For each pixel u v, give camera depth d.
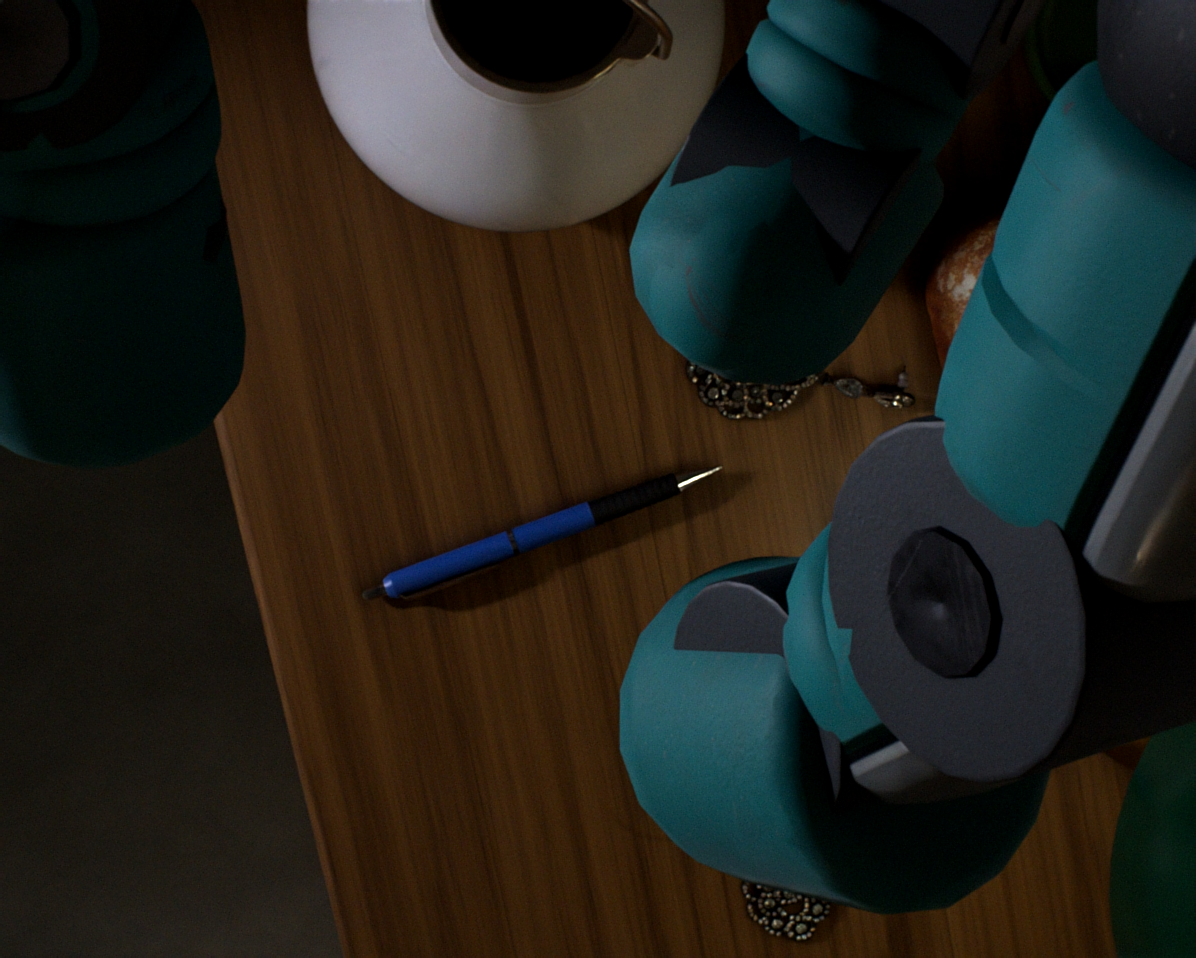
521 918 0.676
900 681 0.111
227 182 0.623
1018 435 0.097
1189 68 0.085
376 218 0.629
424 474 0.645
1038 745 0.101
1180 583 0.096
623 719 0.140
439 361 0.639
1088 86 0.094
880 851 0.123
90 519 1.608
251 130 0.621
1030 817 0.130
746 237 0.175
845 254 0.174
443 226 0.632
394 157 0.558
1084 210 0.090
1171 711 0.105
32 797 1.643
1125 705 0.101
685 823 0.134
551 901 0.676
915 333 0.655
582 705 0.665
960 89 0.171
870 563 0.112
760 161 0.175
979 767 0.106
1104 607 0.097
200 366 0.150
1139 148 0.088
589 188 0.562
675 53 0.547
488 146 0.541
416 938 0.673
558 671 0.662
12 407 0.146
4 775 1.638
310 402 0.637
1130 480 0.093
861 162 0.173
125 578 1.620
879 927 0.690
